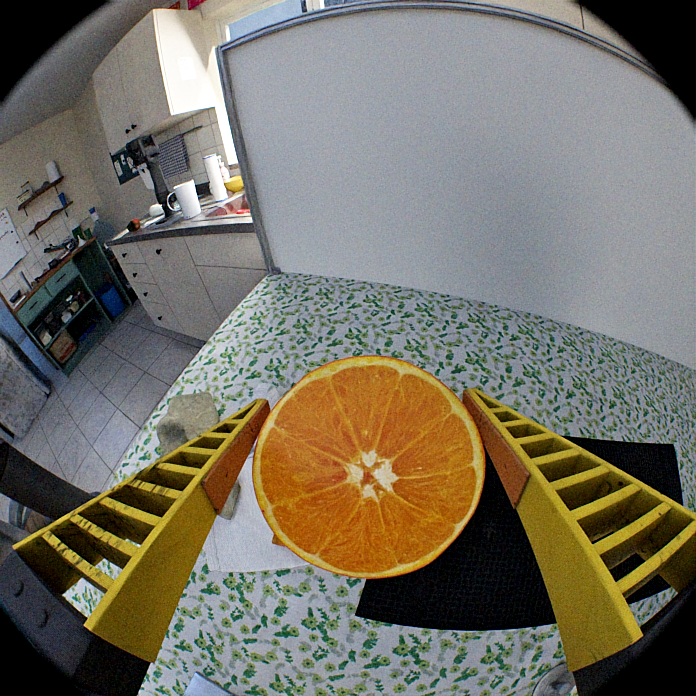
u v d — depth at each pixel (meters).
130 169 1.441
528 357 0.488
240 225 0.832
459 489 0.069
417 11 0.184
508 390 0.445
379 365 0.082
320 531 0.072
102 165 1.463
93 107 0.948
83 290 1.786
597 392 0.404
